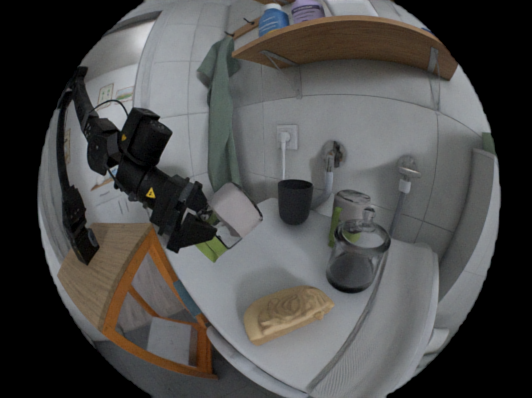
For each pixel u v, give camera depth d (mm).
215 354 565
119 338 83
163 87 471
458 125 118
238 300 219
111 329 80
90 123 103
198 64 536
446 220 218
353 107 348
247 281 258
